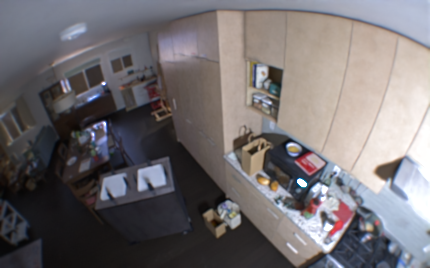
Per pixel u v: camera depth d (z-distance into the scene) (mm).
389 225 1007
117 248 1965
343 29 673
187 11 1049
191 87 2078
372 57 611
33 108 3347
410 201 529
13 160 3225
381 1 189
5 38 99
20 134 3276
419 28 187
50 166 3358
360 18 521
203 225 2305
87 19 393
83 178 2418
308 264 1409
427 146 468
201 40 1454
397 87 552
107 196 1471
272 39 1142
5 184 2480
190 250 2017
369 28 537
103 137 2834
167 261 1887
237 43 1365
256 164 1721
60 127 4087
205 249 2027
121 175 1696
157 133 4138
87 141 2726
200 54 1579
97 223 2249
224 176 2348
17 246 1418
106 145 2627
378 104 697
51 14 175
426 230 616
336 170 1457
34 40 254
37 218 2085
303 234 1334
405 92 517
